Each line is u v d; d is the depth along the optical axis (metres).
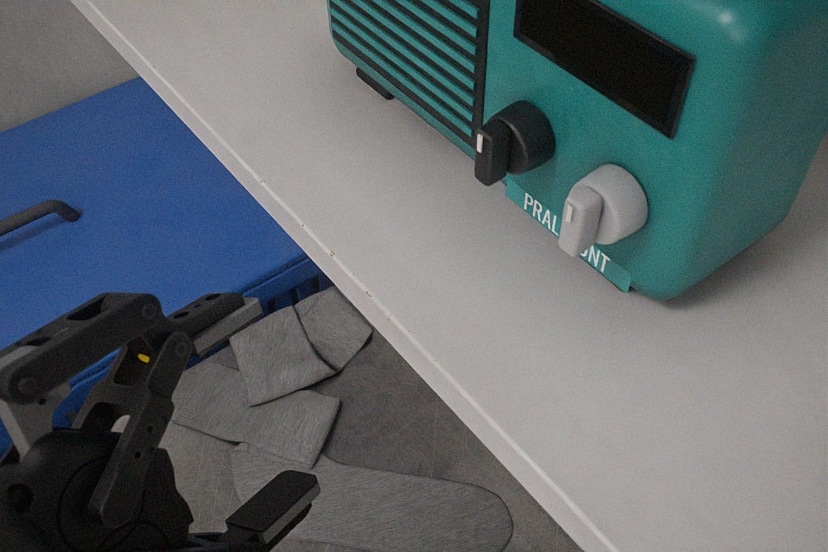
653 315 0.324
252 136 0.399
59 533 0.259
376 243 0.351
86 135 1.079
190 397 0.822
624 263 0.310
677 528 0.267
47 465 0.256
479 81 0.327
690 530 0.266
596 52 0.266
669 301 0.328
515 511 0.740
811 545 0.262
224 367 0.845
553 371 0.307
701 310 0.325
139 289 0.905
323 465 0.770
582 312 0.325
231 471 0.769
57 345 0.257
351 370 0.843
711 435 0.289
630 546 0.263
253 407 0.812
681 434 0.289
